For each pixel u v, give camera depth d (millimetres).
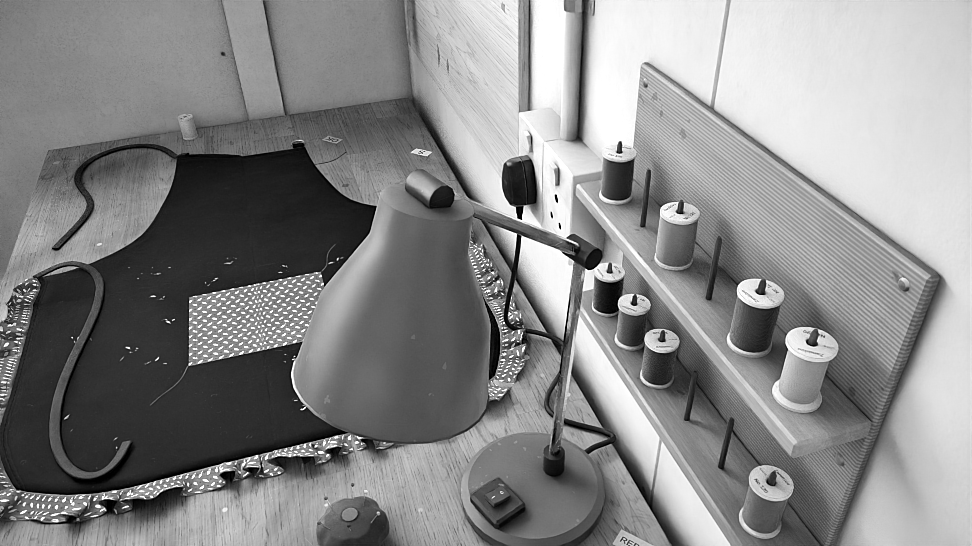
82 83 1576
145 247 1260
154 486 853
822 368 461
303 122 1646
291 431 923
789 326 535
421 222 519
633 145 714
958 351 409
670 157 651
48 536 812
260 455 893
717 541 730
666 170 662
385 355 527
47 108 1583
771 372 508
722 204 587
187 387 990
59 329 1093
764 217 538
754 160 536
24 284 1147
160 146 1556
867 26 425
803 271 508
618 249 819
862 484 507
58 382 995
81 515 828
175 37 1581
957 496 430
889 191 433
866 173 448
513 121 1034
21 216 1690
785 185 508
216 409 957
